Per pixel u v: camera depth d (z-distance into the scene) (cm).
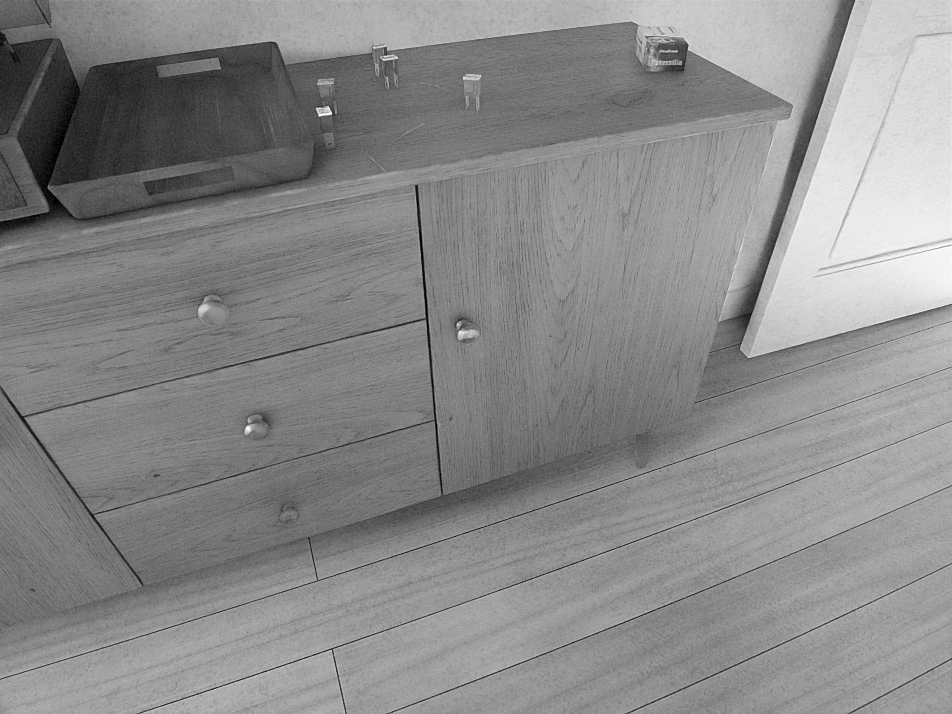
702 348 117.1
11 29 86.4
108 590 102.2
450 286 87.4
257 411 89.4
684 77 94.4
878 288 170.3
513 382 104.6
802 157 156.7
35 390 75.0
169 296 73.7
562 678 112.6
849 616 119.7
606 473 145.8
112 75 90.5
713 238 99.6
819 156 132.6
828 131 128.8
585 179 83.9
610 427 122.8
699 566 128.3
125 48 93.1
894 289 173.1
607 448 151.1
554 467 147.2
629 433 126.5
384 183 73.0
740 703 108.7
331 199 72.0
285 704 109.7
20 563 91.7
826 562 128.2
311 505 106.4
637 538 133.3
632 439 153.0
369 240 78.4
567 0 111.9
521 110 85.4
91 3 88.0
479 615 121.5
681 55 94.6
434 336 92.2
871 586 124.0
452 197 78.7
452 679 112.7
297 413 92.3
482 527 135.8
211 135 79.6
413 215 78.4
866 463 146.5
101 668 114.0
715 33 126.3
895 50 120.8
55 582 96.7
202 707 109.2
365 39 104.5
